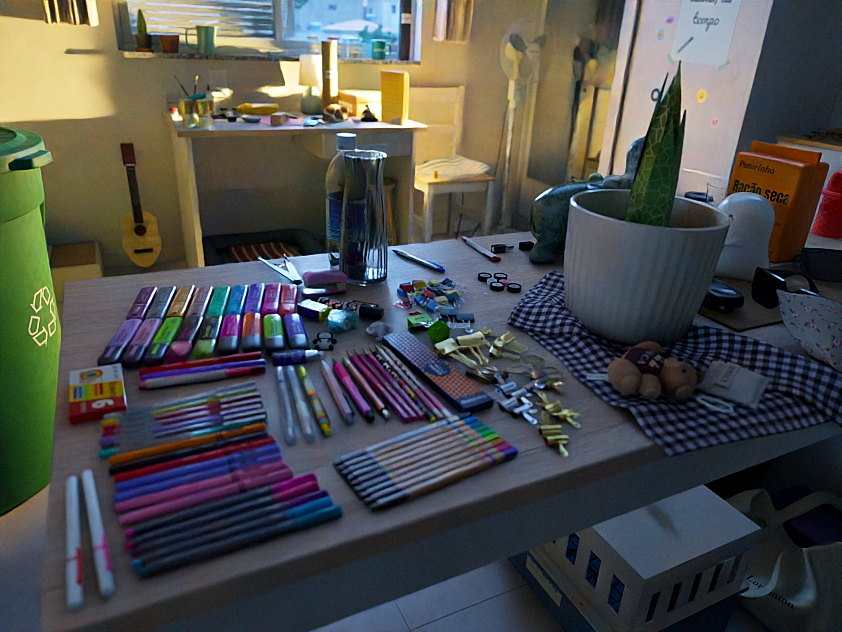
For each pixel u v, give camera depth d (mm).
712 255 780
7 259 1368
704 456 777
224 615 525
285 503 518
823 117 2710
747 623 1325
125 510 510
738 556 1220
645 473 731
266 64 3029
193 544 474
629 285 786
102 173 2894
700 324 916
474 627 1285
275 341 771
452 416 654
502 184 3924
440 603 1336
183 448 582
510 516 648
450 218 3738
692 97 2732
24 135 1508
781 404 715
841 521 1400
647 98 2956
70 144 2792
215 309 851
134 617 429
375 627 1274
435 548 614
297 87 3136
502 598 1355
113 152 2881
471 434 623
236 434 602
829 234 1382
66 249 2821
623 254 773
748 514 1346
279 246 3174
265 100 3092
